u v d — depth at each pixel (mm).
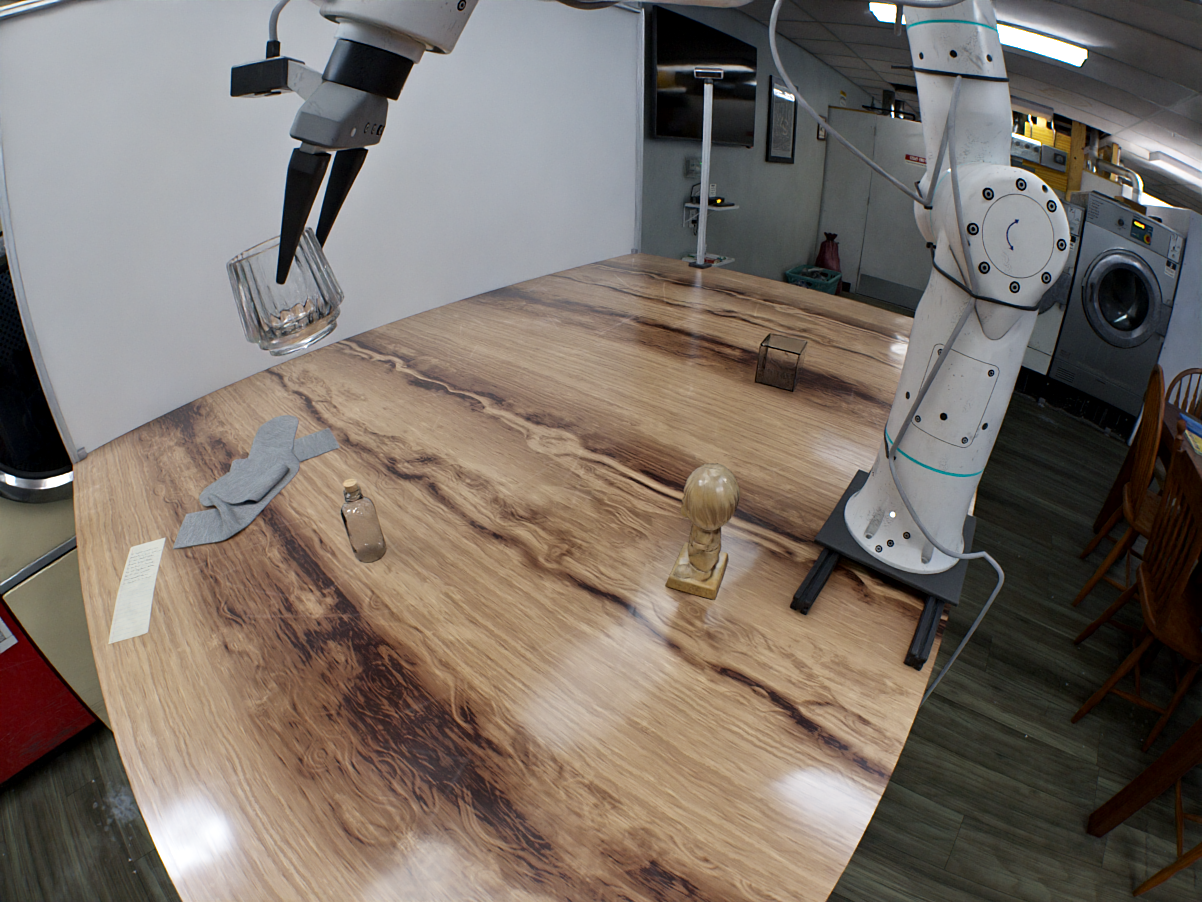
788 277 4507
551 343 1139
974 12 283
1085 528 1875
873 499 552
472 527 637
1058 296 2563
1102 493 2096
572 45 1335
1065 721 1113
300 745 384
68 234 616
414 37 254
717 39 2459
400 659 473
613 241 1839
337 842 315
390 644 487
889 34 2424
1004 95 324
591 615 524
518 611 528
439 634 501
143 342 829
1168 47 721
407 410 891
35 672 857
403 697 437
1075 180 2912
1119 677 966
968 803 998
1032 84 2267
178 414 911
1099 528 1802
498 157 1336
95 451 796
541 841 332
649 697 442
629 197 1812
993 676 1330
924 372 452
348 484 538
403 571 573
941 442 457
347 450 786
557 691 449
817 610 517
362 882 291
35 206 532
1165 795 721
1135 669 1018
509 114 1297
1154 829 654
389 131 1070
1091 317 2429
